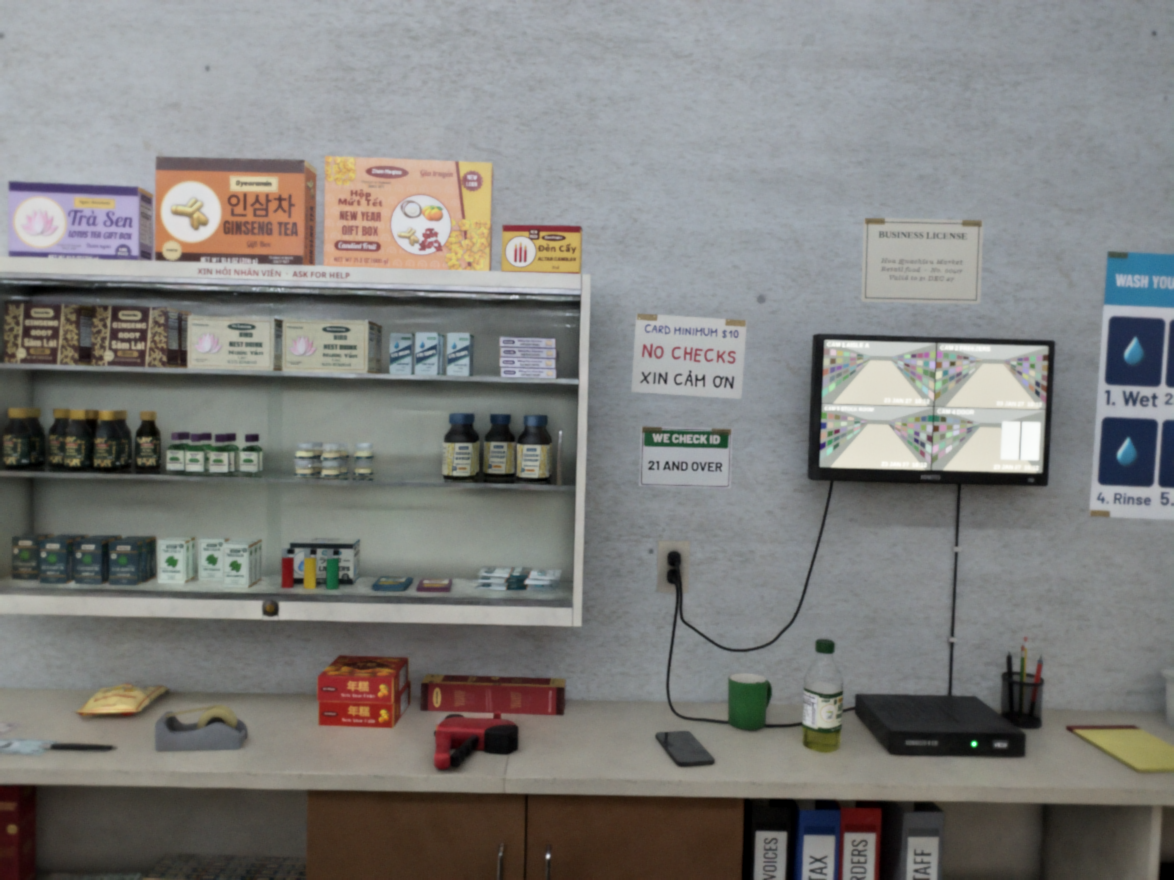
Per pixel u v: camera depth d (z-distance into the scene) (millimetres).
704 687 2011
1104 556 2014
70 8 1920
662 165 1958
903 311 1981
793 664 2012
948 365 1887
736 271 1971
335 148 1943
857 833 1690
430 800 1604
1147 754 1753
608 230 1962
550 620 1765
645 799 1611
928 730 1733
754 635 2007
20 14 1919
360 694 1800
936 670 2018
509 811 1608
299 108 1938
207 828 1992
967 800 1607
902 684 2018
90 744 1654
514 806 1608
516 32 1939
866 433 1890
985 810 2023
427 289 1732
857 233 1972
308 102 1938
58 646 1980
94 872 1988
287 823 1995
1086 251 1983
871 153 1965
